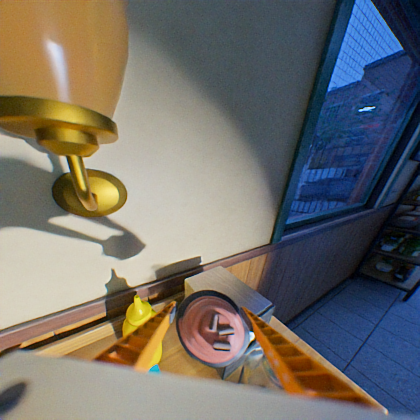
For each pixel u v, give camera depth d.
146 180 0.259
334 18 0.307
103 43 0.084
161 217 0.298
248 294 0.258
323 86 0.355
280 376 0.067
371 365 0.875
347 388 0.054
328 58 0.330
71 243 0.241
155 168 0.258
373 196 1.040
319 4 0.286
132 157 0.236
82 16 0.072
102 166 0.222
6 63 0.071
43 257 0.230
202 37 0.220
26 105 0.078
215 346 0.102
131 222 0.274
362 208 1.053
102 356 0.068
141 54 0.197
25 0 0.061
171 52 0.210
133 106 0.213
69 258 0.248
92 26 0.076
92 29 0.077
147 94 0.215
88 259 0.262
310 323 1.124
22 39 0.067
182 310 0.138
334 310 1.230
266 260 0.573
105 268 0.283
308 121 0.376
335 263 1.084
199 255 0.390
